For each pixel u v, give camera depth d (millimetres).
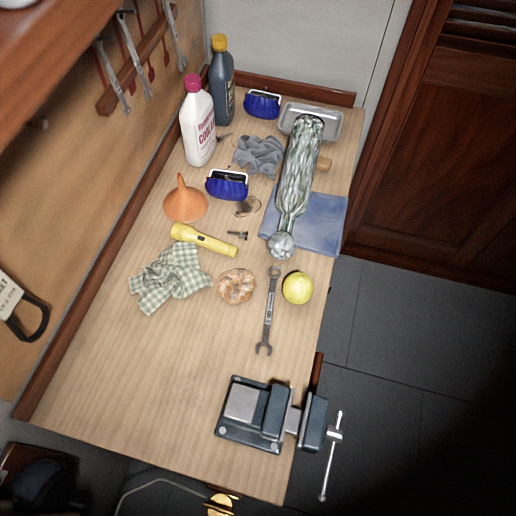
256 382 827
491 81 1214
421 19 1044
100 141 802
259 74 1268
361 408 1678
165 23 898
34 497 769
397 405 1687
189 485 1528
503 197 1573
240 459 766
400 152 1537
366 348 1809
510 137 1361
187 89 964
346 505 1503
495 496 1525
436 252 1966
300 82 1251
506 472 1566
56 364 836
